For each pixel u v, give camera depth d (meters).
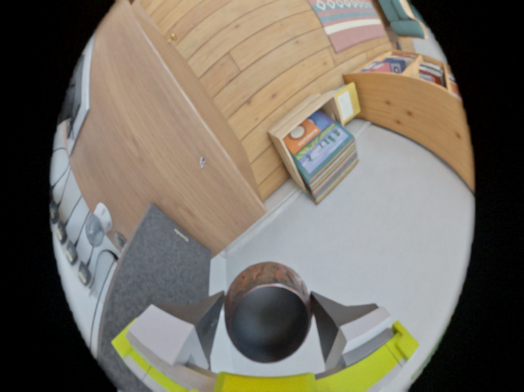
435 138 0.186
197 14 0.353
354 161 0.579
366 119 0.692
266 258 0.656
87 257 0.098
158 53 0.106
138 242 0.126
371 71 0.467
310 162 0.586
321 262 0.472
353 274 0.362
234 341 0.080
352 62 0.622
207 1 0.324
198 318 0.061
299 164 0.611
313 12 0.444
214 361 0.319
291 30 0.505
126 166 0.154
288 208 0.771
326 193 0.612
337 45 0.559
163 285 0.129
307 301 0.091
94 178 0.123
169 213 0.214
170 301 0.123
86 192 0.116
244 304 0.129
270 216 0.800
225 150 0.204
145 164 0.168
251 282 0.094
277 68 0.602
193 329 0.051
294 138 0.662
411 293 0.163
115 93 0.094
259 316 0.129
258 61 0.568
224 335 0.456
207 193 0.218
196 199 0.217
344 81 0.680
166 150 0.172
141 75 0.108
